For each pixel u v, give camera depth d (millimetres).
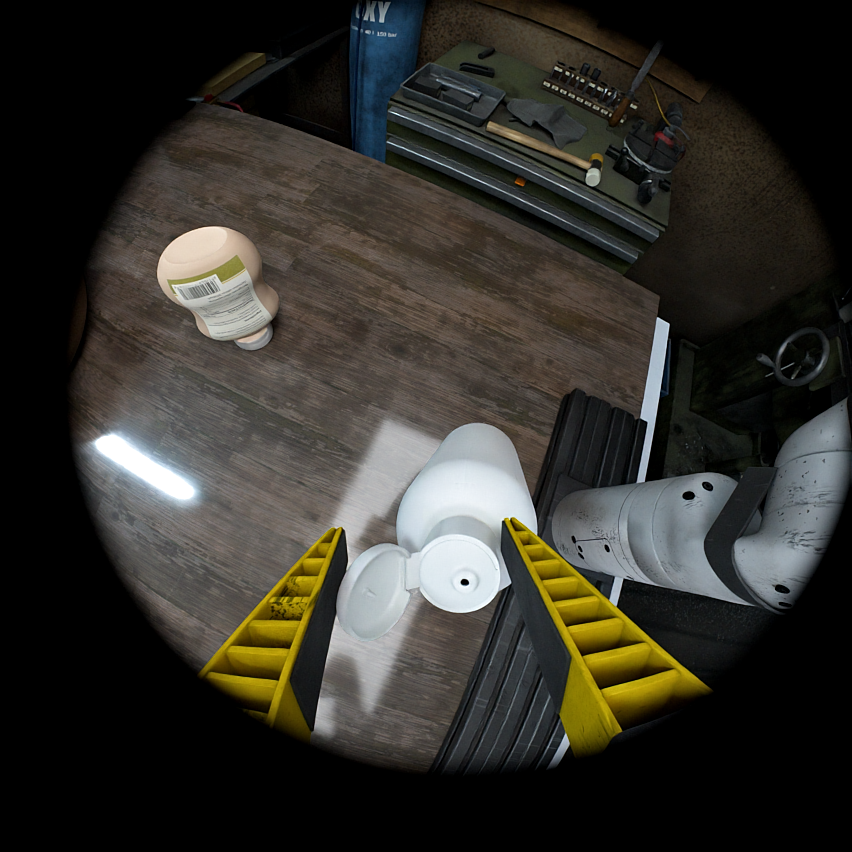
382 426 446
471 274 562
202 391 411
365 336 485
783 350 803
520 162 786
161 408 392
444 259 562
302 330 468
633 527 264
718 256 1336
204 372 420
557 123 868
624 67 908
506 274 578
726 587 185
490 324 536
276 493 391
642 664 74
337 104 1354
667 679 63
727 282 1419
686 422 1573
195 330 435
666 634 1278
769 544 147
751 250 1246
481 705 322
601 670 72
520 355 528
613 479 444
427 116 776
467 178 860
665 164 789
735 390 1356
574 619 91
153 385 399
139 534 338
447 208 604
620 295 618
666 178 868
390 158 912
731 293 1457
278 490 393
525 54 980
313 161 582
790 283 1277
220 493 377
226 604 338
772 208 1069
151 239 465
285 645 81
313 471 409
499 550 153
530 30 906
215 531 362
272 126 597
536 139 785
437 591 131
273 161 565
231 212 511
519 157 788
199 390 411
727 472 1394
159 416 389
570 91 911
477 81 827
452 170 854
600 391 535
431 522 155
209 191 517
